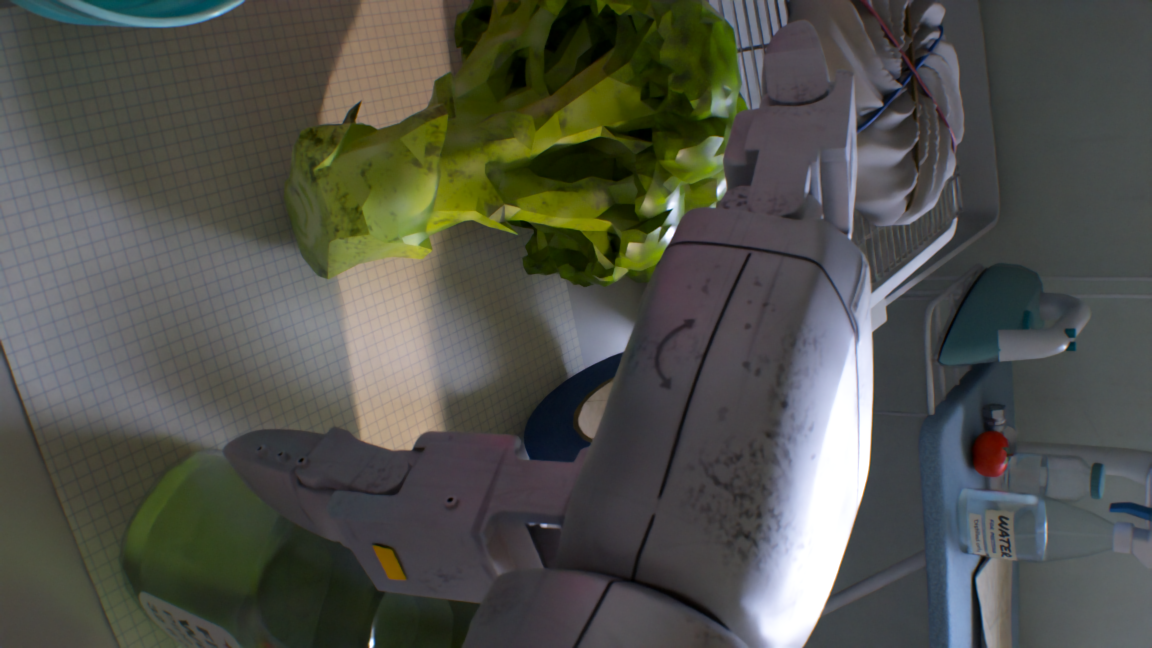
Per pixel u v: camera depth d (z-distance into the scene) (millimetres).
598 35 343
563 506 169
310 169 296
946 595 1070
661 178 322
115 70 286
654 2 301
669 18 300
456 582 185
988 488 1184
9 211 262
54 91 271
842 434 167
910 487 1508
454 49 405
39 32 266
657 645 127
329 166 297
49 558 273
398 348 384
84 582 282
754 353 150
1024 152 1247
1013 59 1219
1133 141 1152
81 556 281
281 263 339
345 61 359
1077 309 1094
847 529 191
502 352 432
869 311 177
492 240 426
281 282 339
